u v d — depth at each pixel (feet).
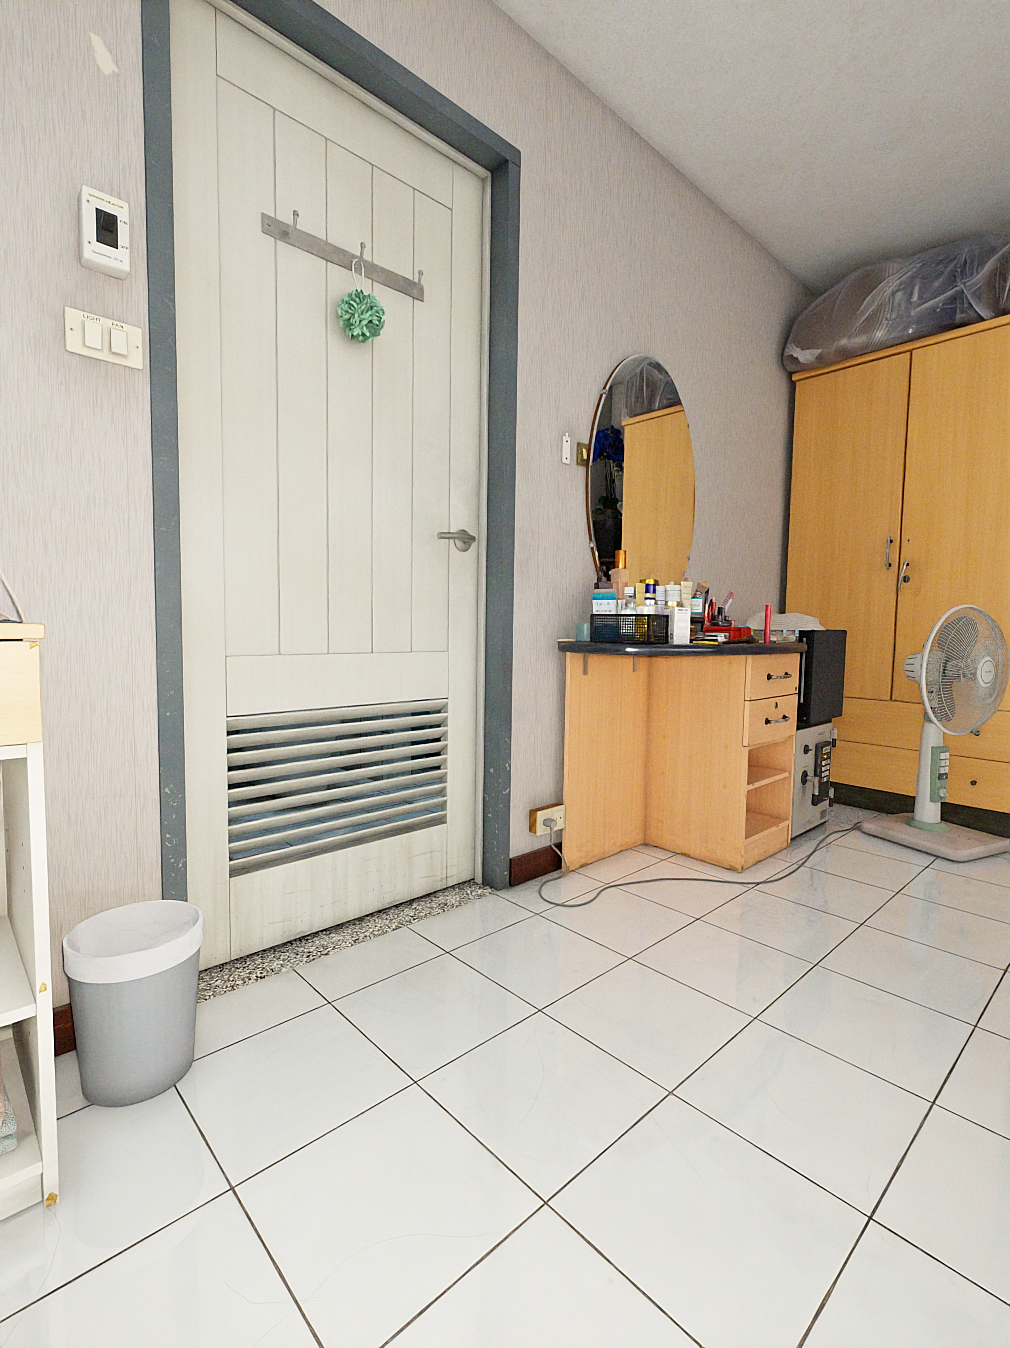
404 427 5.385
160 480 3.857
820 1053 3.790
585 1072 3.598
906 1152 3.081
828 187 7.550
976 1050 3.839
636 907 5.720
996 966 4.806
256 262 4.478
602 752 6.764
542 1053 3.752
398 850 5.594
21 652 2.483
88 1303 2.346
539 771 6.336
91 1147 3.037
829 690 7.765
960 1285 2.458
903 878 6.483
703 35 5.635
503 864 6.047
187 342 4.194
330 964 4.691
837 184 7.497
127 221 3.560
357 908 5.347
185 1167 2.934
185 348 4.188
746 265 8.471
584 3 5.362
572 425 6.351
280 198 4.563
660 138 6.832
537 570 6.141
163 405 3.843
